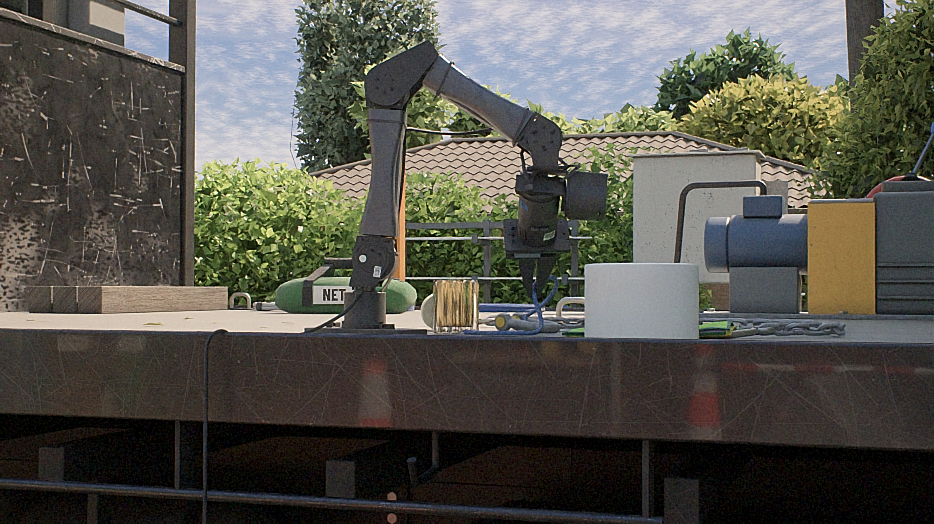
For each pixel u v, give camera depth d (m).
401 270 4.137
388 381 1.616
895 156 8.618
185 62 4.403
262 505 2.268
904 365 1.422
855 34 9.144
